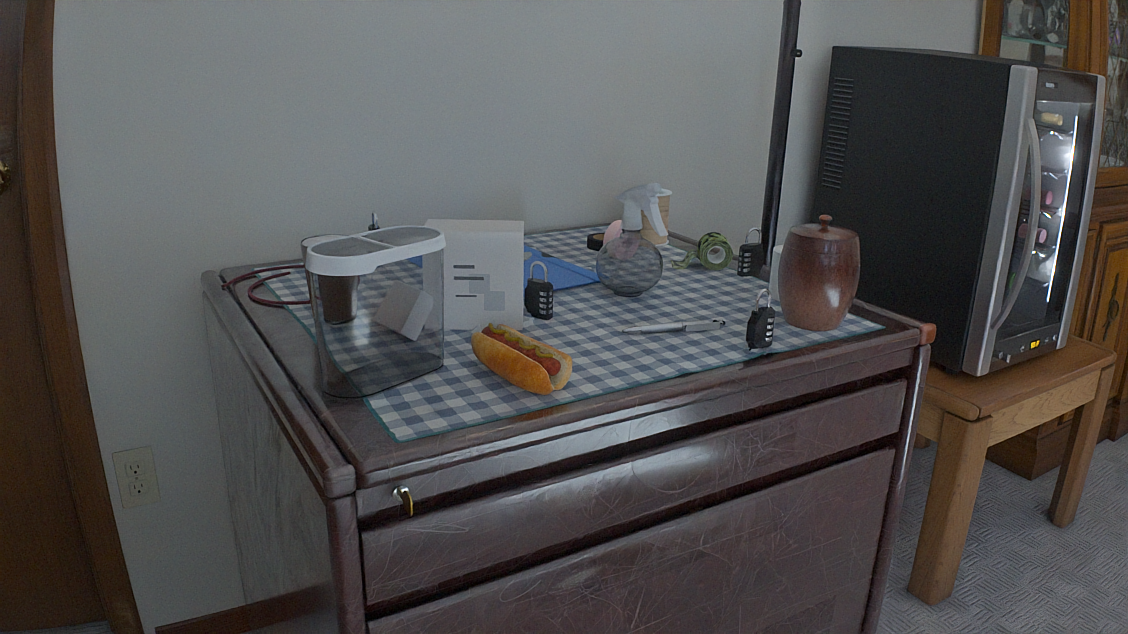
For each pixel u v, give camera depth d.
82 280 1.328
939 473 1.728
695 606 1.157
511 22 1.581
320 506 0.835
